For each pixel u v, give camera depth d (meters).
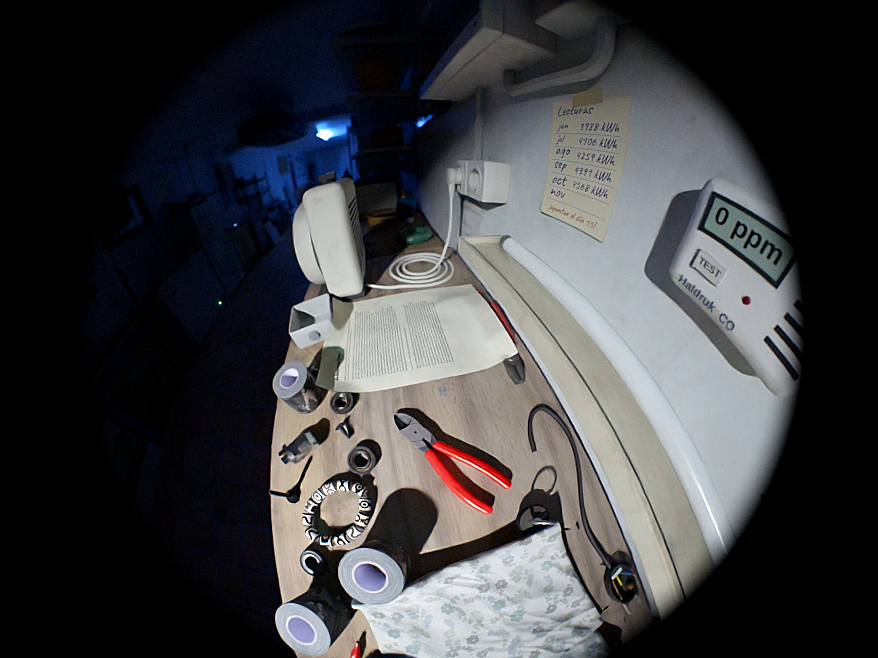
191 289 1.203
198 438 0.726
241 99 0.658
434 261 0.507
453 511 0.162
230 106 0.651
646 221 0.098
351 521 0.146
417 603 0.080
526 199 0.245
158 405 0.645
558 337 0.180
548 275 0.222
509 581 0.095
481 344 0.316
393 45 0.329
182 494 0.395
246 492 0.613
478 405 0.253
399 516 0.157
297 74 0.734
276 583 0.299
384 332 0.339
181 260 1.269
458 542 0.136
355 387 0.264
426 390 0.269
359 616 0.064
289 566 0.089
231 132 1.187
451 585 0.095
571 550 0.109
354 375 0.280
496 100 0.198
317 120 2.021
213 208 1.389
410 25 0.283
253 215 2.493
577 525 0.128
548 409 0.237
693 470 0.052
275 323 1.613
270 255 2.945
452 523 0.152
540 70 0.101
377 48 0.336
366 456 0.204
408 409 0.250
